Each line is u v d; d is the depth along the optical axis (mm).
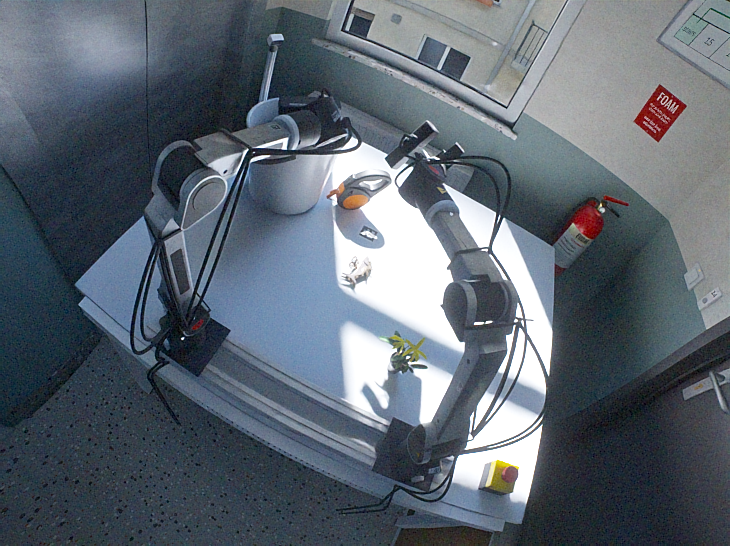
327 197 1112
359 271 996
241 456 1252
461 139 1542
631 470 1003
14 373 891
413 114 1543
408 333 944
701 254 1060
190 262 855
